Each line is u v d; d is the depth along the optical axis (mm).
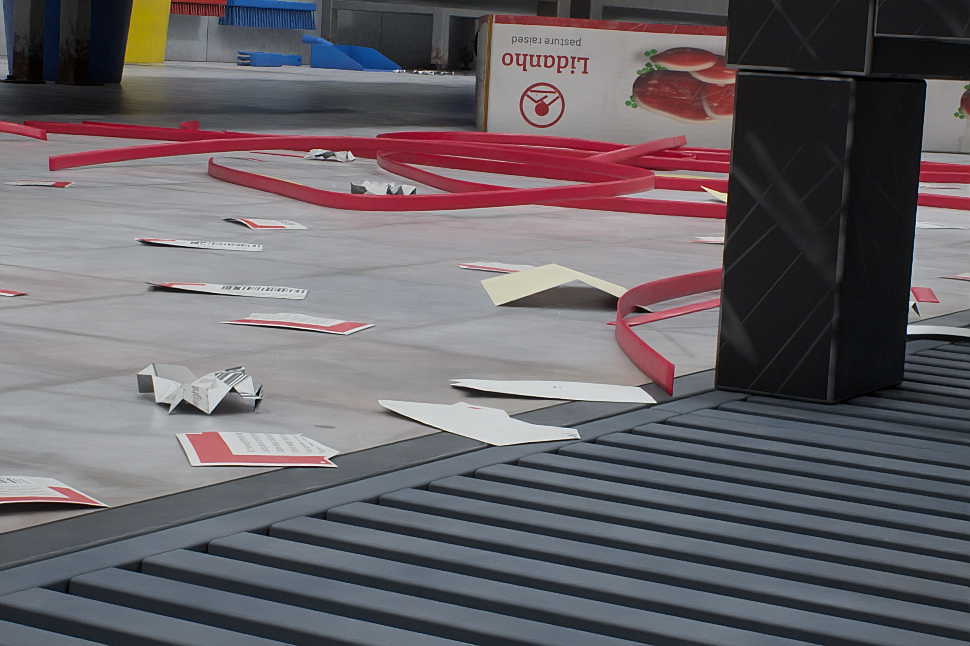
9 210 1497
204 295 1096
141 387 798
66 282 1117
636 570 579
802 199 860
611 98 2883
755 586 565
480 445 738
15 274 1139
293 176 1988
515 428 770
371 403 808
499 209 1743
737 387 880
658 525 635
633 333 945
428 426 767
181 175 1921
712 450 752
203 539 582
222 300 1080
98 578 536
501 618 520
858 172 858
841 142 850
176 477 658
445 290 1175
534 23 2868
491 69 2875
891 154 886
